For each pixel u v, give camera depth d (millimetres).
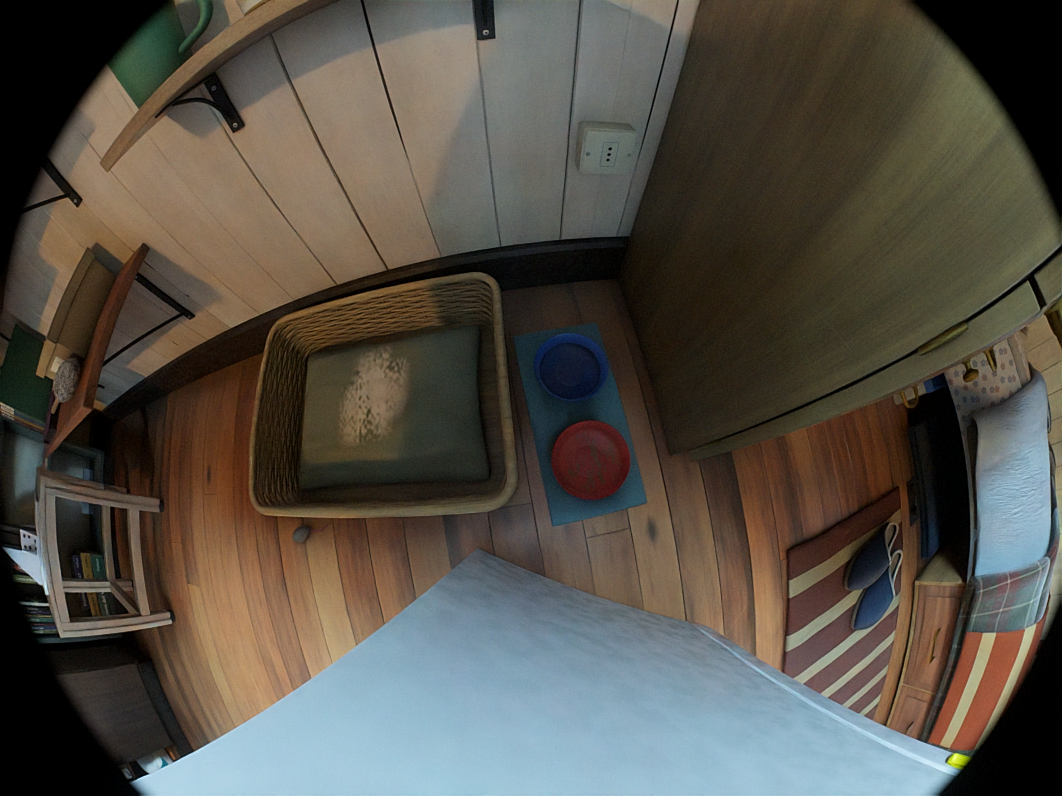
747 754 83
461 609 228
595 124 296
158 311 317
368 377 497
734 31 105
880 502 490
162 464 494
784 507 509
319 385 491
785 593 456
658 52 191
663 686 183
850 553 462
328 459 466
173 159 117
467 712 103
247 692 338
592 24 161
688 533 501
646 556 490
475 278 492
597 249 547
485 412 550
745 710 142
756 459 538
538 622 265
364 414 478
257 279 406
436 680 120
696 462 537
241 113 137
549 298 627
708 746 98
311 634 422
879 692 295
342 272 481
